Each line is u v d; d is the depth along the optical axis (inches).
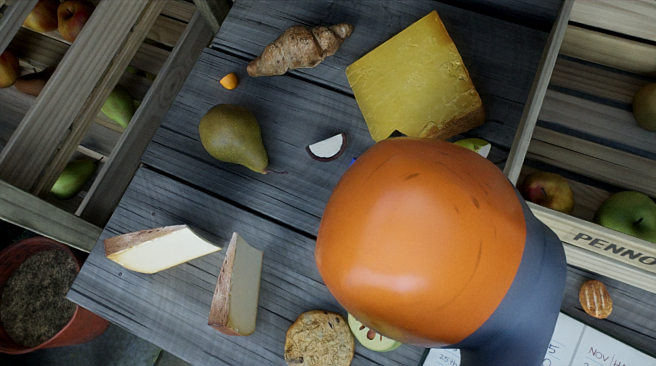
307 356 25.05
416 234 10.54
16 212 27.37
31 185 29.67
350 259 10.99
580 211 25.77
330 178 28.41
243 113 27.59
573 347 23.67
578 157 26.67
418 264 10.62
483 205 11.11
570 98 27.77
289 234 27.66
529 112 21.85
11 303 57.02
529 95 26.43
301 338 25.37
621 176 26.07
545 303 12.44
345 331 25.25
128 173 37.24
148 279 27.86
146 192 29.57
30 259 58.51
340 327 25.35
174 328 26.81
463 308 11.44
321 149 28.49
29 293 57.09
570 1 23.30
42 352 62.34
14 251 56.74
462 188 10.94
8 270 57.69
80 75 30.15
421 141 11.98
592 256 22.74
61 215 30.42
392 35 30.89
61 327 55.62
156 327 26.95
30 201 27.96
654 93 25.23
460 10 30.84
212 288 27.24
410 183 10.77
